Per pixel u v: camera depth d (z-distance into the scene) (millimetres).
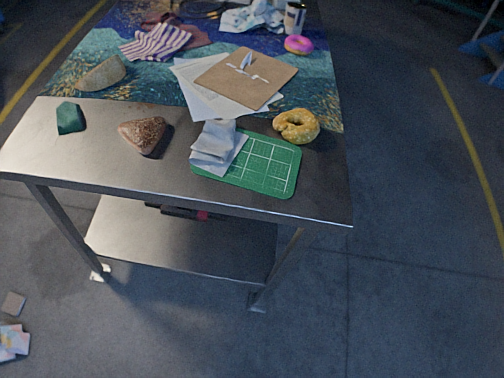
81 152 720
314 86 856
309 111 723
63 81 869
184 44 935
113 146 728
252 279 1186
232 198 654
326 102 819
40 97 835
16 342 1263
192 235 1279
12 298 1399
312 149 728
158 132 716
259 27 1021
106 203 1355
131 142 705
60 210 976
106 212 1332
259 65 894
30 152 725
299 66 908
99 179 679
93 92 835
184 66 890
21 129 768
